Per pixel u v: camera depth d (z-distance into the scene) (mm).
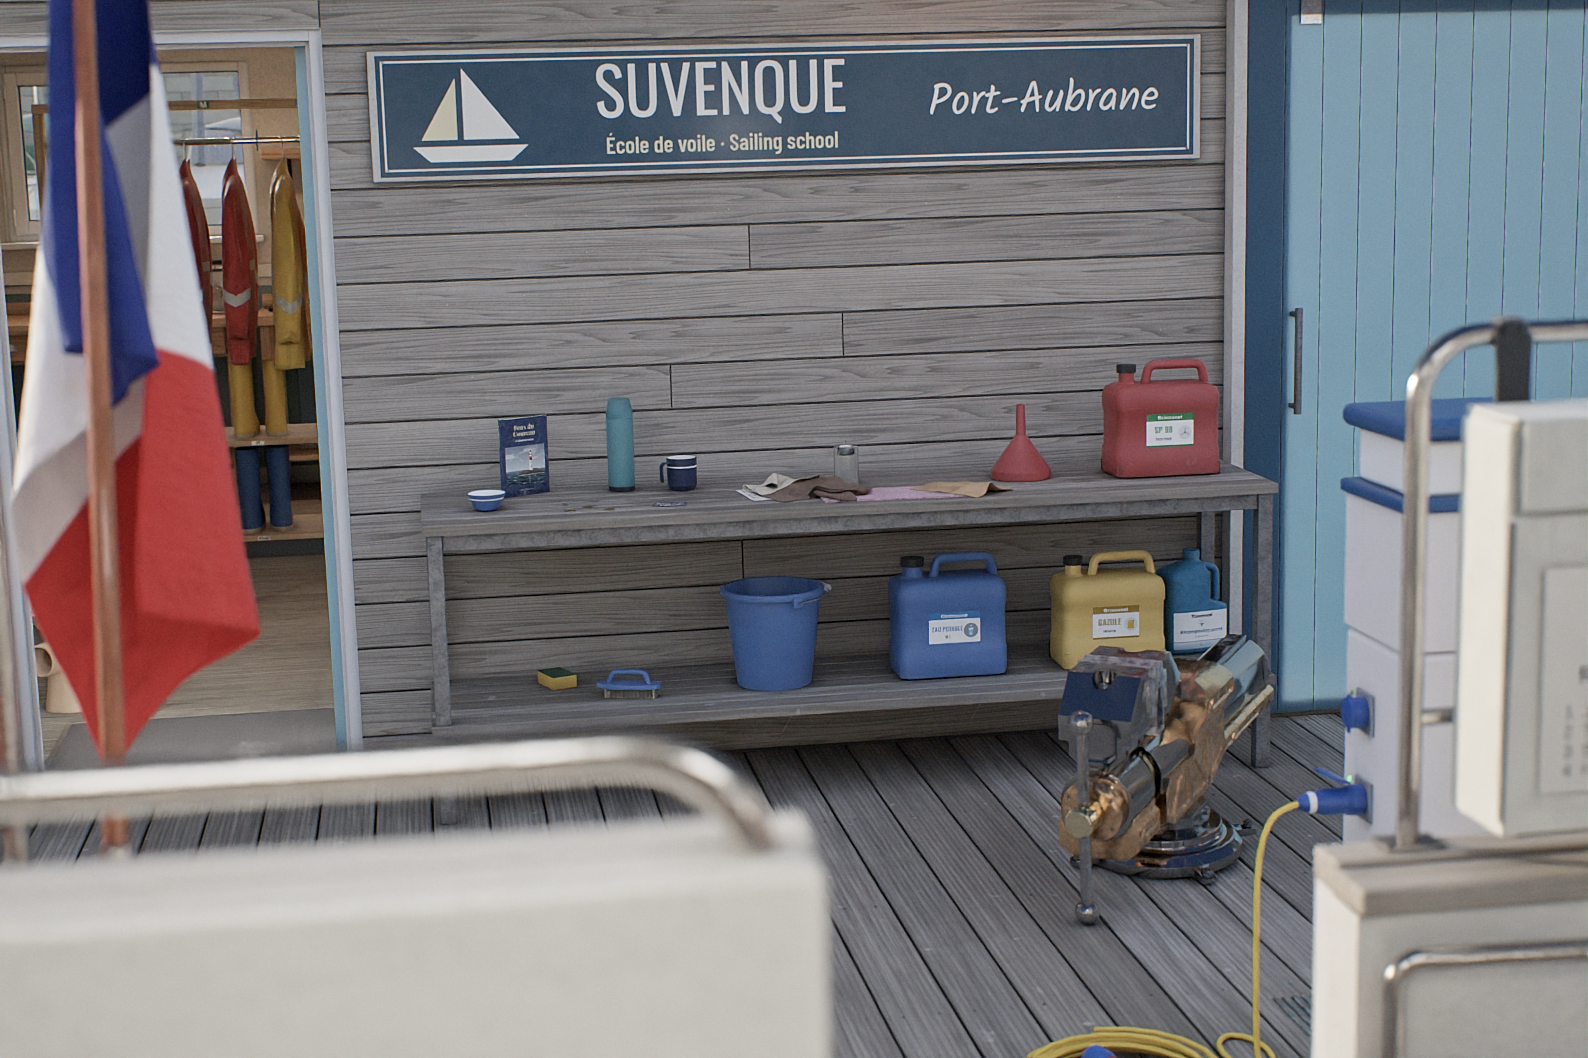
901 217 6445
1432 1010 2502
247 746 6780
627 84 6246
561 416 6395
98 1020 1110
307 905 1121
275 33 6120
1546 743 2438
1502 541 2409
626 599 6511
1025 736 6686
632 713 6021
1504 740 2434
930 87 6372
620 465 6275
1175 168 6540
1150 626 6364
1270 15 6440
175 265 2545
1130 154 6490
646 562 6502
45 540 2603
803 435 6508
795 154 6347
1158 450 6279
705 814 6021
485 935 1132
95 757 6703
